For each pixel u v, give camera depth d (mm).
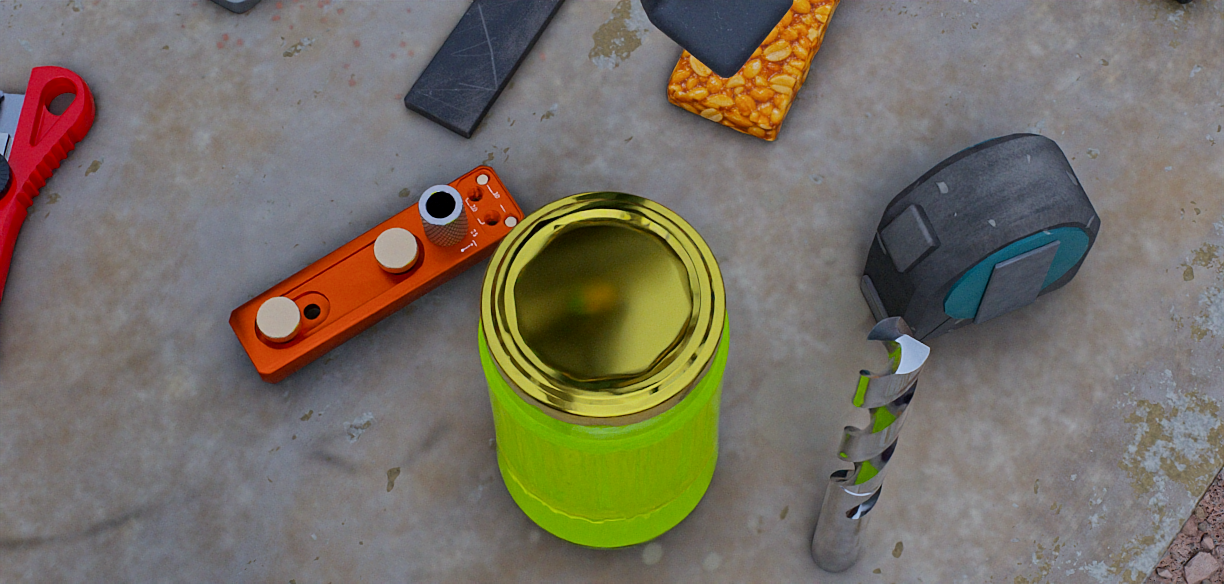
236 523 668
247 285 705
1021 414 680
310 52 745
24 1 757
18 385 691
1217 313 695
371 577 660
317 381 690
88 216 718
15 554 665
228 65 743
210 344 696
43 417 685
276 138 730
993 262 640
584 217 572
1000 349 691
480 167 702
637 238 569
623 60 741
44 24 753
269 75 741
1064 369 687
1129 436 676
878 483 582
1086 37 743
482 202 698
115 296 704
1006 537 662
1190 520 1491
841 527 615
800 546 662
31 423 684
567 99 735
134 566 662
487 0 746
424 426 682
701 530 665
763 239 710
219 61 744
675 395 551
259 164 726
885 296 682
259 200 719
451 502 671
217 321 700
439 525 667
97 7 756
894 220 649
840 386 686
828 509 612
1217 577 1477
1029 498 668
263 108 735
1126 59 739
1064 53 740
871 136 727
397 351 694
